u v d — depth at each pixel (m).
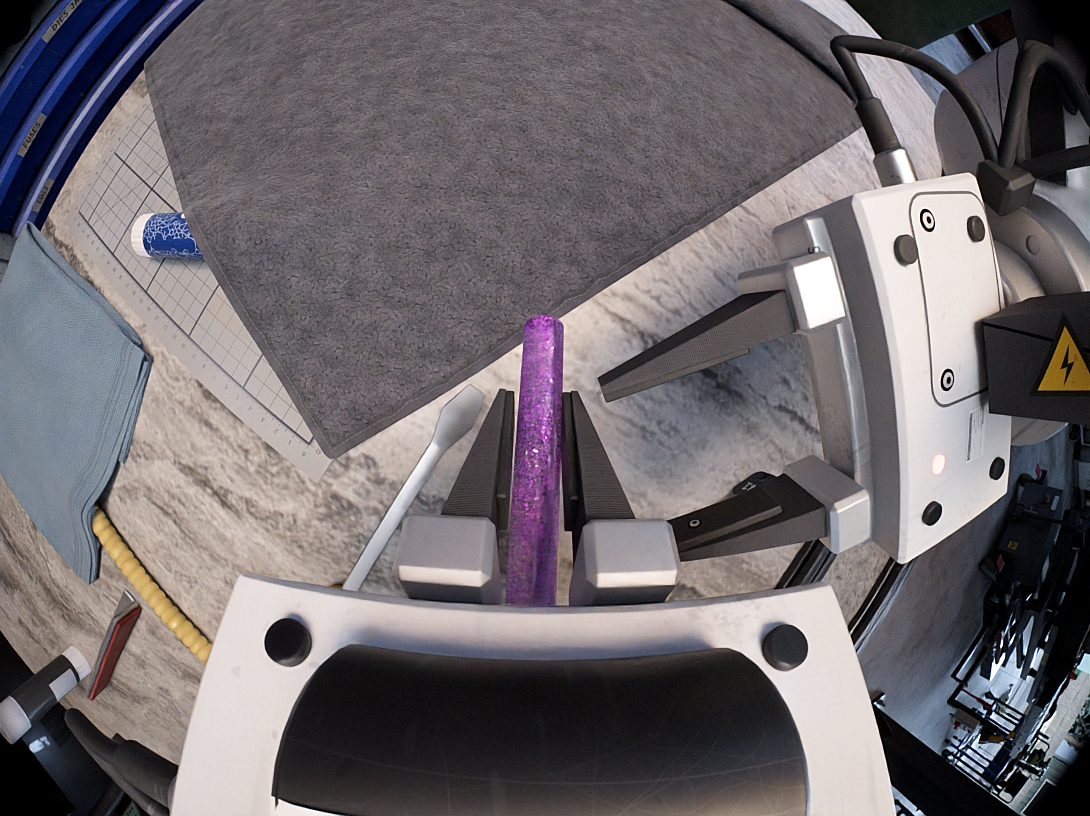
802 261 0.065
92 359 0.156
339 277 0.185
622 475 0.223
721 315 0.080
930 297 0.058
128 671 0.171
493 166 0.195
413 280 0.193
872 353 0.068
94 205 0.151
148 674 0.175
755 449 0.237
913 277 0.057
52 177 0.196
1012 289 0.052
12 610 0.136
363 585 0.203
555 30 0.194
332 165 0.181
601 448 0.081
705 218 0.219
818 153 0.232
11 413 0.135
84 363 0.154
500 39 0.189
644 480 0.225
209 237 0.147
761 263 0.231
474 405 0.187
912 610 1.275
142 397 0.172
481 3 0.185
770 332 0.071
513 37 0.190
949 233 0.054
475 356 0.202
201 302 0.176
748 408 0.234
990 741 0.907
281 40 0.165
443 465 0.207
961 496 0.065
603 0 0.197
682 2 0.206
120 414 0.165
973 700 1.805
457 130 0.190
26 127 0.124
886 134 0.066
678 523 0.094
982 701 1.040
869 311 0.065
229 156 0.168
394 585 0.206
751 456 0.237
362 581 0.187
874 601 0.263
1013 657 2.025
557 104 0.198
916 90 0.264
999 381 0.053
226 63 0.159
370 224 0.187
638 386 0.080
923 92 0.267
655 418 0.224
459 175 0.193
